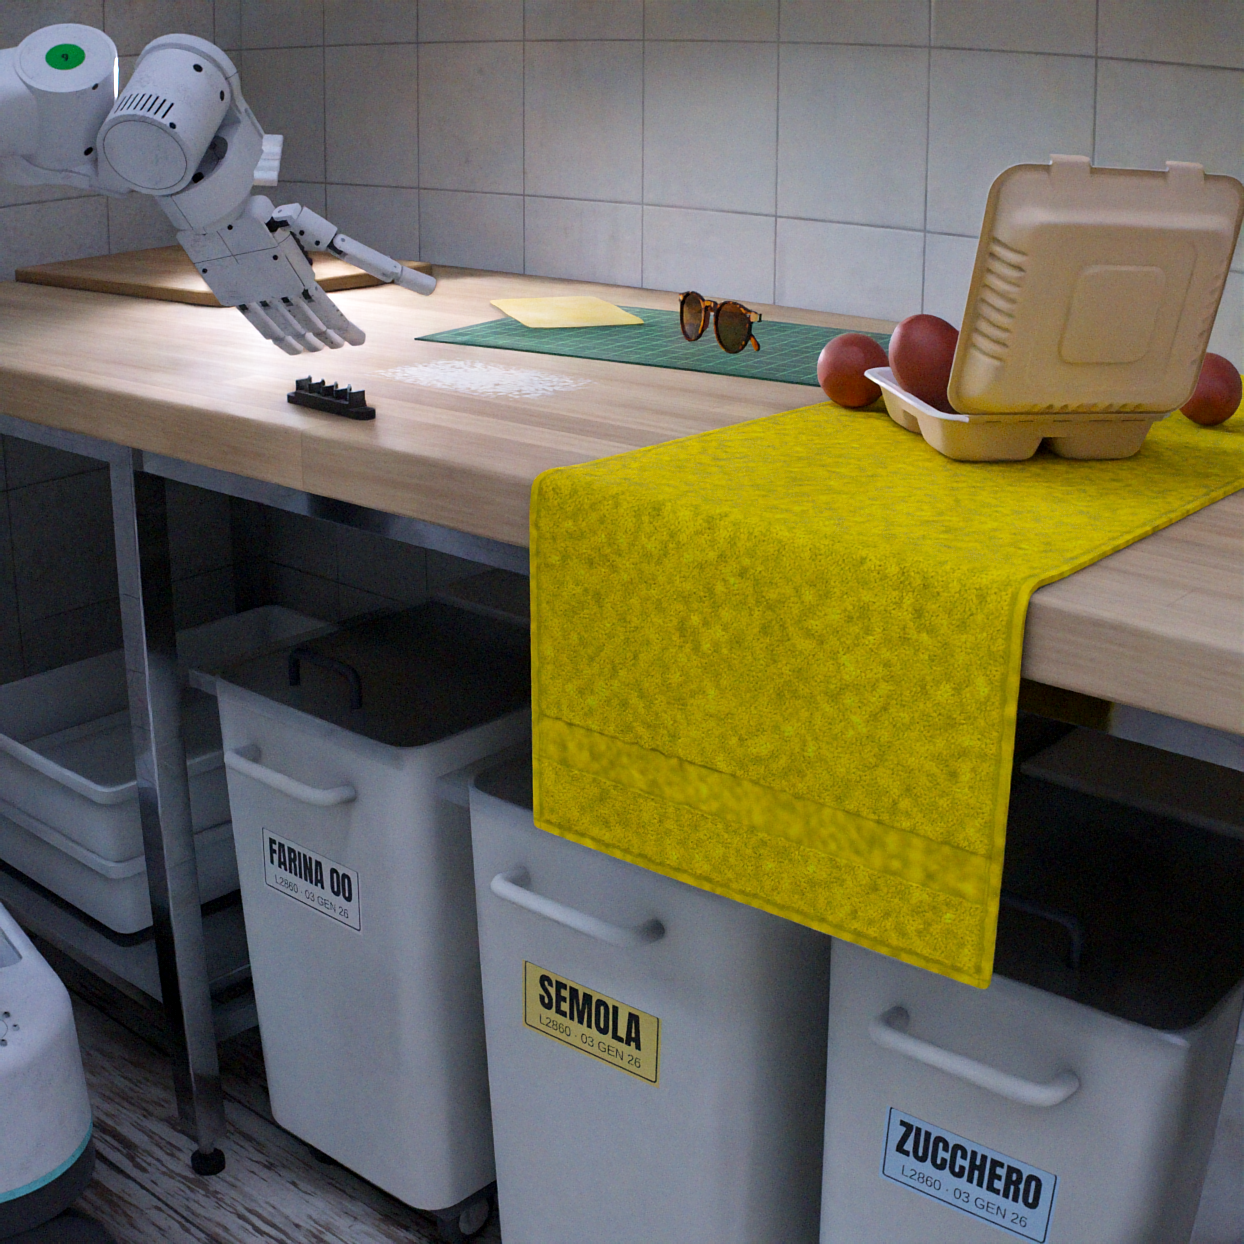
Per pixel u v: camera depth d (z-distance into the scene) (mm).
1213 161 1596
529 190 2197
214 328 1814
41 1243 1486
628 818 1180
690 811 1141
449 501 1236
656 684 1135
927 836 1018
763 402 1436
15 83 1138
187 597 2671
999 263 1084
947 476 1182
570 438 1300
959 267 1819
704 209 2023
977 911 1006
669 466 1200
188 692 2417
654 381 1519
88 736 2278
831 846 1069
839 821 1060
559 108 2131
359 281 2099
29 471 2400
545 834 1384
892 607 998
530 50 2139
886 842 1039
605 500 1132
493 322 1818
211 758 1982
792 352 1656
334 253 1268
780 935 1323
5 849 2099
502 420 1360
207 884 2022
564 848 1374
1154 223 1065
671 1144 1387
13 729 2206
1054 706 1022
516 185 2210
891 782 1027
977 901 1004
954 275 1825
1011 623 948
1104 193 1063
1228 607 925
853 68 1841
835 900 1076
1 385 1630
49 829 1994
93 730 2294
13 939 1608
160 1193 1829
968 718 980
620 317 1838
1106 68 1645
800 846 1086
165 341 1740
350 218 2434
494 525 1211
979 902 1003
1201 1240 1019
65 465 2446
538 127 2162
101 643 2561
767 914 1299
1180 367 1143
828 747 1053
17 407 1617
